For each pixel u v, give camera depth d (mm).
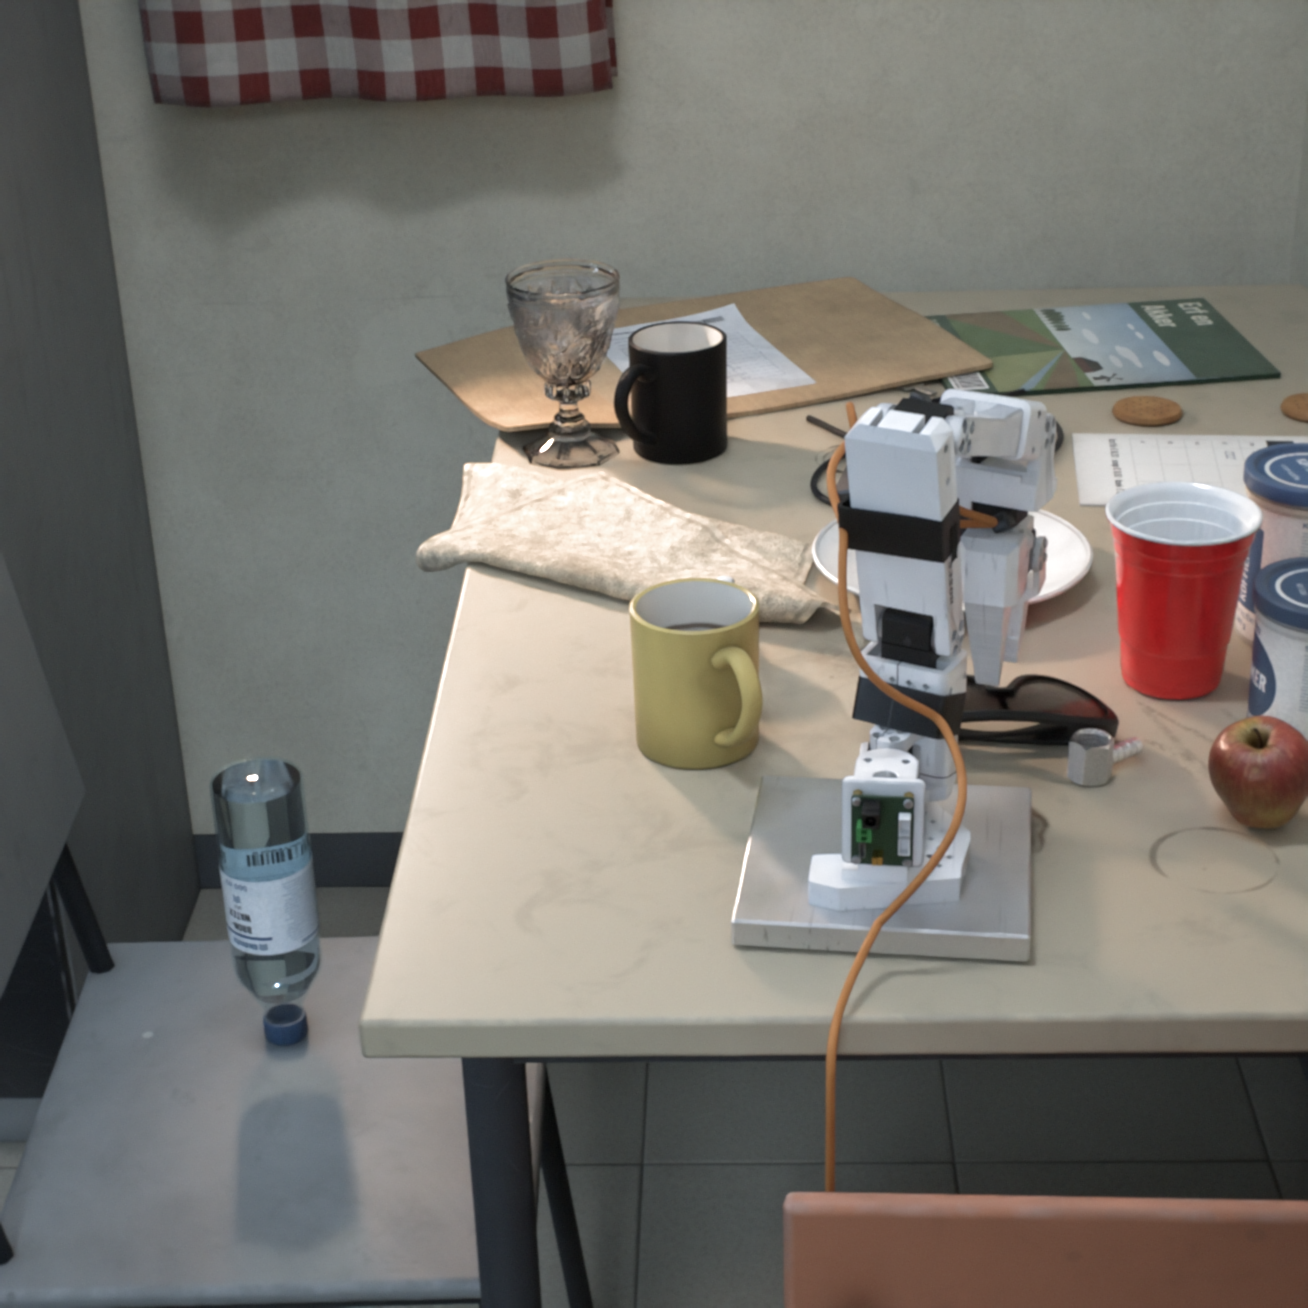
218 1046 1705
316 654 2600
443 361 2160
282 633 2589
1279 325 2166
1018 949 1256
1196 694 1518
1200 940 1277
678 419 1887
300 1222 1530
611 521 1782
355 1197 1551
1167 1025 1219
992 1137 2294
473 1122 1322
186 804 2675
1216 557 1461
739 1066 2409
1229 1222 988
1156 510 1537
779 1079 2387
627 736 1502
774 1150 2287
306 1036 1712
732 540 1738
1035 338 2136
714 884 1342
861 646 1606
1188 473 1854
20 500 2076
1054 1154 2269
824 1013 1227
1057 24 2268
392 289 2408
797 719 1515
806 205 2356
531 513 1802
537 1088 1651
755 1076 2393
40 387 2140
